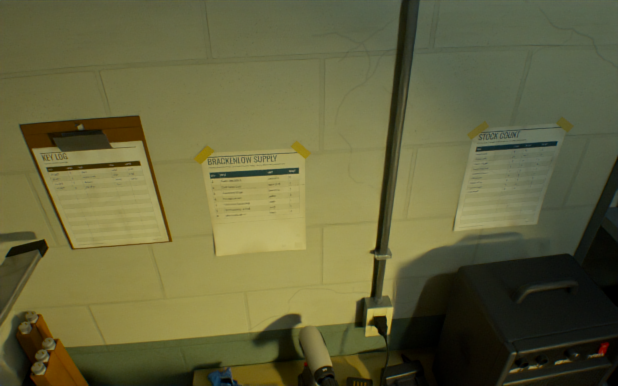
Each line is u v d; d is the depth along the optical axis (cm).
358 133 87.1
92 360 121.0
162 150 84.9
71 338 114.7
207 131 83.5
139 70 75.4
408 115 85.9
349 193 95.7
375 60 78.6
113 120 79.8
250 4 70.9
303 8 72.2
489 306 90.1
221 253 101.0
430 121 87.1
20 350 107.8
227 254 101.4
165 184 89.5
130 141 82.6
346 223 100.7
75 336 114.3
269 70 77.7
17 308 106.3
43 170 84.0
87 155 83.2
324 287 112.8
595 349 88.7
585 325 85.1
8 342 103.1
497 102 86.1
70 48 71.8
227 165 88.2
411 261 110.3
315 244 103.6
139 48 73.2
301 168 90.4
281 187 92.7
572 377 91.0
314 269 108.5
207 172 88.7
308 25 73.8
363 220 100.7
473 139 90.6
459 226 104.1
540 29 78.1
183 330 117.0
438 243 107.5
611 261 118.9
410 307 121.0
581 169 98.4
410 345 131.6
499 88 84.4
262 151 87.1
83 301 106.9
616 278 123.8
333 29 74.7
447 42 78.0
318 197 95.5
